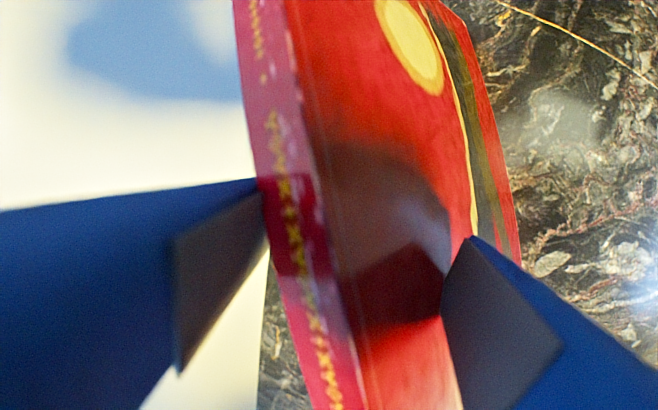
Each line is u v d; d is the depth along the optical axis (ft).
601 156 0.370
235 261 0.168
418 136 0.251
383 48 0.237
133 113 0.528
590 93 0.363
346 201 0.171
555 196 0.436
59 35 0.335
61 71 0.371
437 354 0.224
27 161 0.375
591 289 0.399
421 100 0.271
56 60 0.353
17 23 0.251
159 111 0.572
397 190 0.212
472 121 0.383
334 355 0.168
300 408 1.071
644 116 0.302
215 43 0.597
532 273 0.477
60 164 0.438
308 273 0.172
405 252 0.207
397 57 0.253
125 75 0.480
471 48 0.479
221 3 0.557
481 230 0.336
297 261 0.177
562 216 0.431
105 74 0.446
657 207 0.305
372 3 0.242
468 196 0.319
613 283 0.369
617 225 0.361
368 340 0.166
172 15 0.493
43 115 0.375
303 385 1.019
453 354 0.182
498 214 0.405
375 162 0.198
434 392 0.215
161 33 0.496
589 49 0.345
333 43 0.187
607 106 0.347
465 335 0.176
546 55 0.401
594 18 0.321
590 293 0.400
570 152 0.407
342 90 0.185
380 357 0.172
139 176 0.593
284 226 0.180
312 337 0.179
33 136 0.371
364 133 0.194
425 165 0.251
